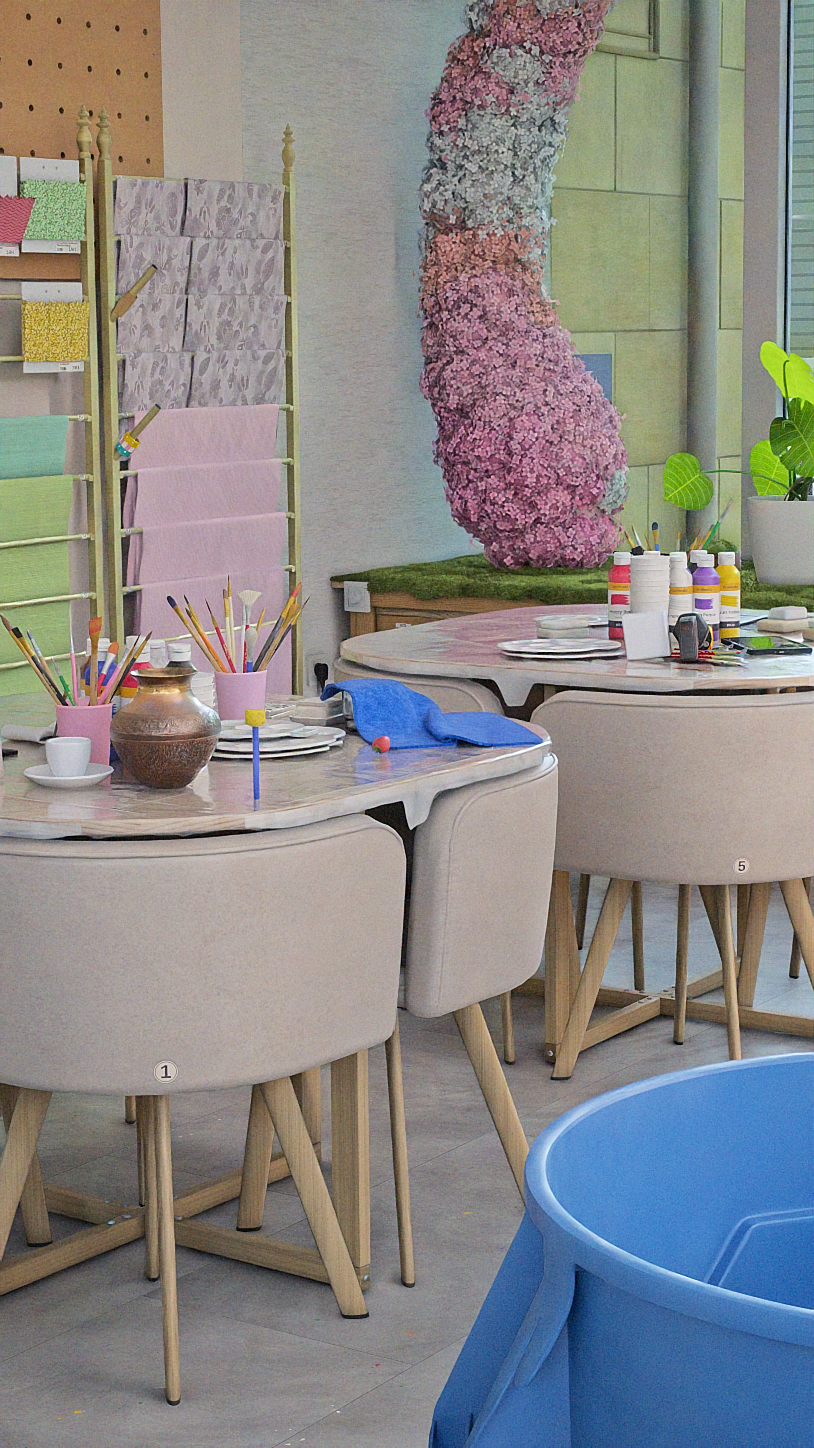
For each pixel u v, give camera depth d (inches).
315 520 287.41
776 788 177.93
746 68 292.06
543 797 150.59
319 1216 143.04
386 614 287.44
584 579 280.16
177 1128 178.64
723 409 363.11
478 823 145.03
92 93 250.49
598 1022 198.40
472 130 282.97
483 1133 176.89
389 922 138.36
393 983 139.74
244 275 265.79
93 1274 151.30
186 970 129.78
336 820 135.34
